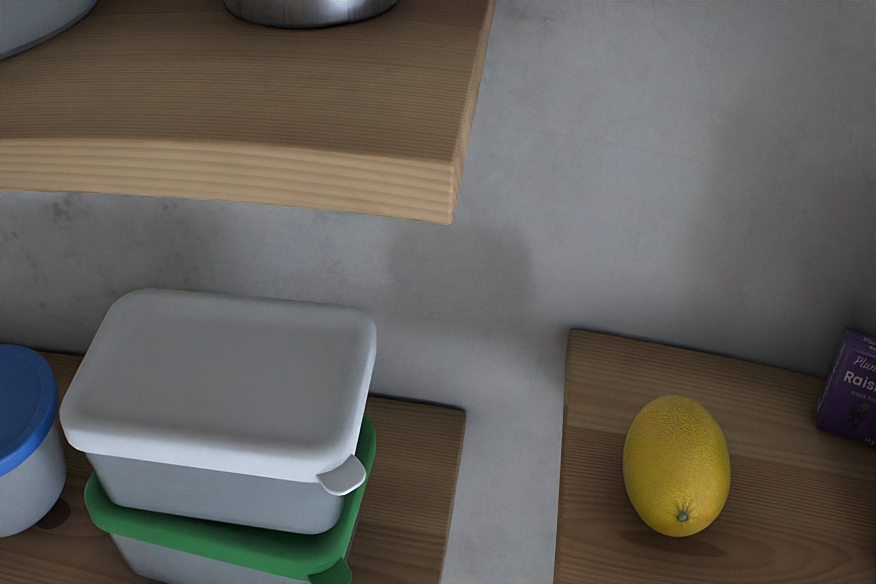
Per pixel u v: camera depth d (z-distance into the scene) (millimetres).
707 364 514
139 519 461
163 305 473
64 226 561
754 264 473
